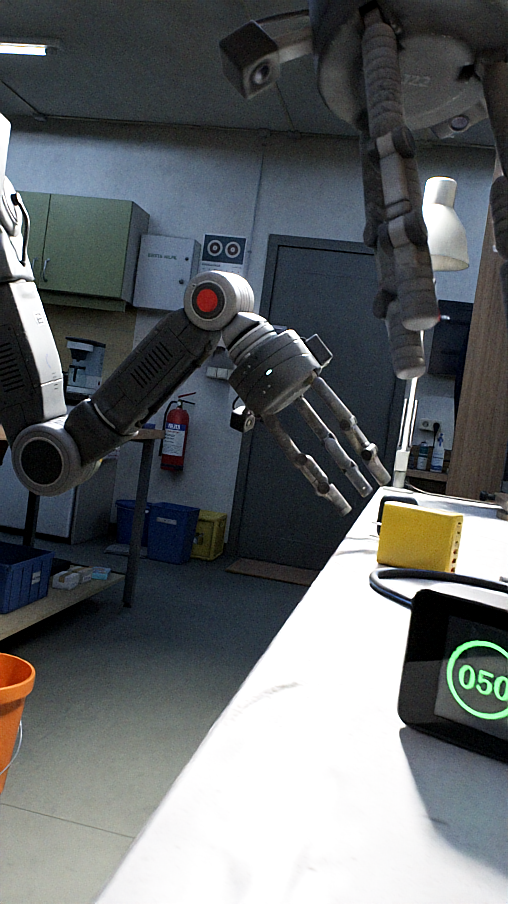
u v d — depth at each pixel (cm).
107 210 487.5
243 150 502.0
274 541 503.3
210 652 302.1
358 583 64.6
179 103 471.4
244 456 504.7
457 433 280.3
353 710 35.3
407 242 33.1
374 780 28.5
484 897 22.1
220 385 508.1
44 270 492.1
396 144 33.9
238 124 492.0
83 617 324.6
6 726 170.8
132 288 504.6
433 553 72.5
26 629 298.2
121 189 519.0
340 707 35.5
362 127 42.8
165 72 429.9
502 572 81.2
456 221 150.9
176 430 497.2
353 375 491.0
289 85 423.9
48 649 279.2
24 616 266.8
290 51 40.8
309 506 498.3
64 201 493.1
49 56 430.5
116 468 523.0
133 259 499.2
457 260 158.9
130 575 348.5
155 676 267.3
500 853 24.7
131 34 390.5
